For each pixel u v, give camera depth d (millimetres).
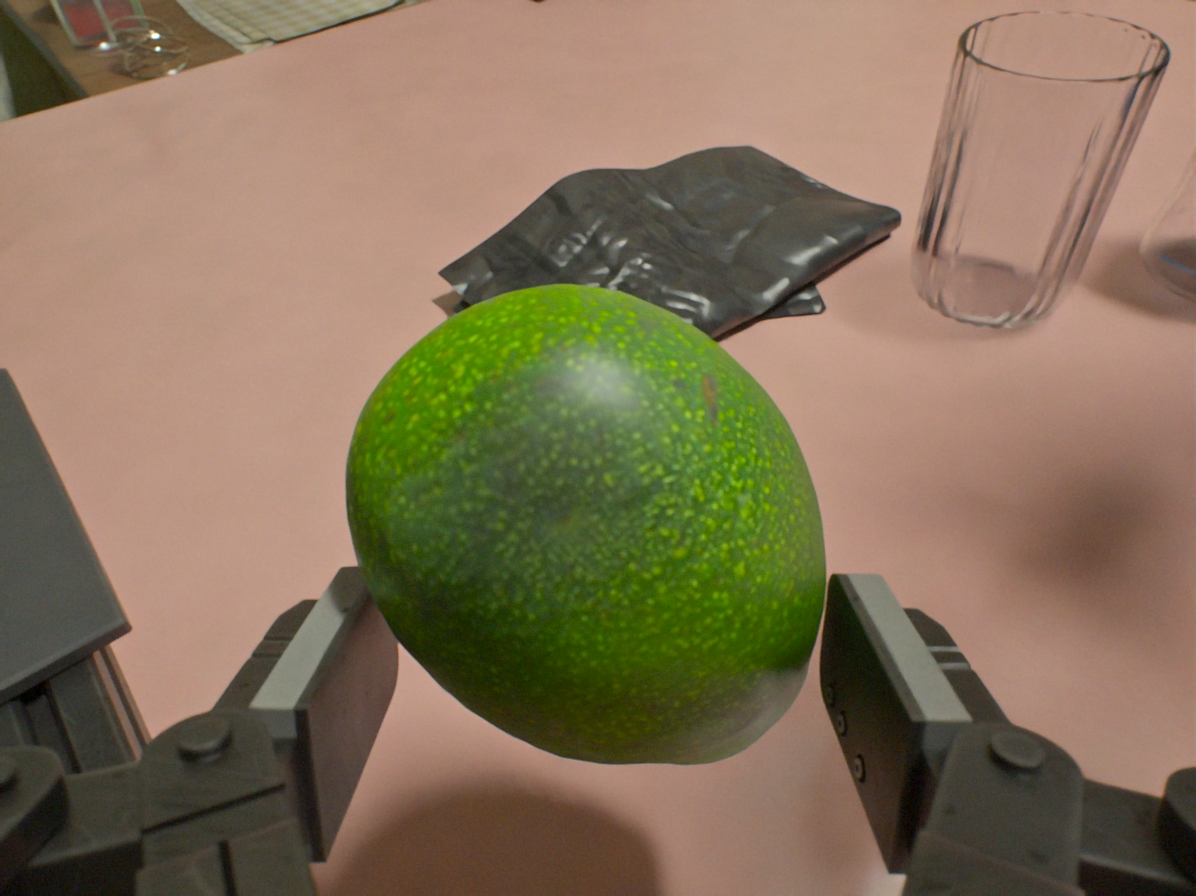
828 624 129
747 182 407
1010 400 312
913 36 567
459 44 602
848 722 118
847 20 595
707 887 199
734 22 604
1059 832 77
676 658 99
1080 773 84
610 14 630
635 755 113
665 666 99
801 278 357
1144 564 257
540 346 96
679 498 94
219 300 386
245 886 65
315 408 329
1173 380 315
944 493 281
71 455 317
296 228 429
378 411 102
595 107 514
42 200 464
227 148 499
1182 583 252
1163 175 421
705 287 342
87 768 196
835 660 125
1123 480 281
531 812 214
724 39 582
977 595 252
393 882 204
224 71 587
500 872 204
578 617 94
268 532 285
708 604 98
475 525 93
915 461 292
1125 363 323
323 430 319
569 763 222
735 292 350
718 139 475
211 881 65
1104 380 317
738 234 379
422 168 469
